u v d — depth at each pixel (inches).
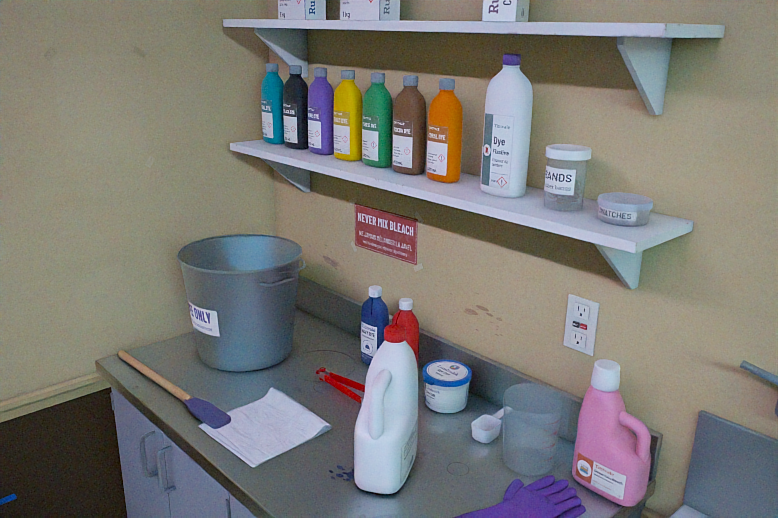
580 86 51.68
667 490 53.36
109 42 67.43
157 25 70.19
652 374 52.24
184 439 57.78
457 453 56.42
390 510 49.64
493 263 61.48
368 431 49.95
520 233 58.60
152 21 69.75
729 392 48.17
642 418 53.66
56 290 69.80
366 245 73.91
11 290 66.87
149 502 70.73
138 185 72.94
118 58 68.38
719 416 49.06
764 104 42.78
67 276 70.21
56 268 69.27
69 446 74.83
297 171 77.32
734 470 48.58
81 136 67.80
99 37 66.69
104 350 74.87
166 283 77.95
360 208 73.38
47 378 71.37
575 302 55.74
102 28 66.68
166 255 77.11
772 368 45.70
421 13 61.60
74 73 65.95
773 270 44.40
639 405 53.61
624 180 50.65
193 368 69.51
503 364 62.88
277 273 66.43
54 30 63.87
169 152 74.39
